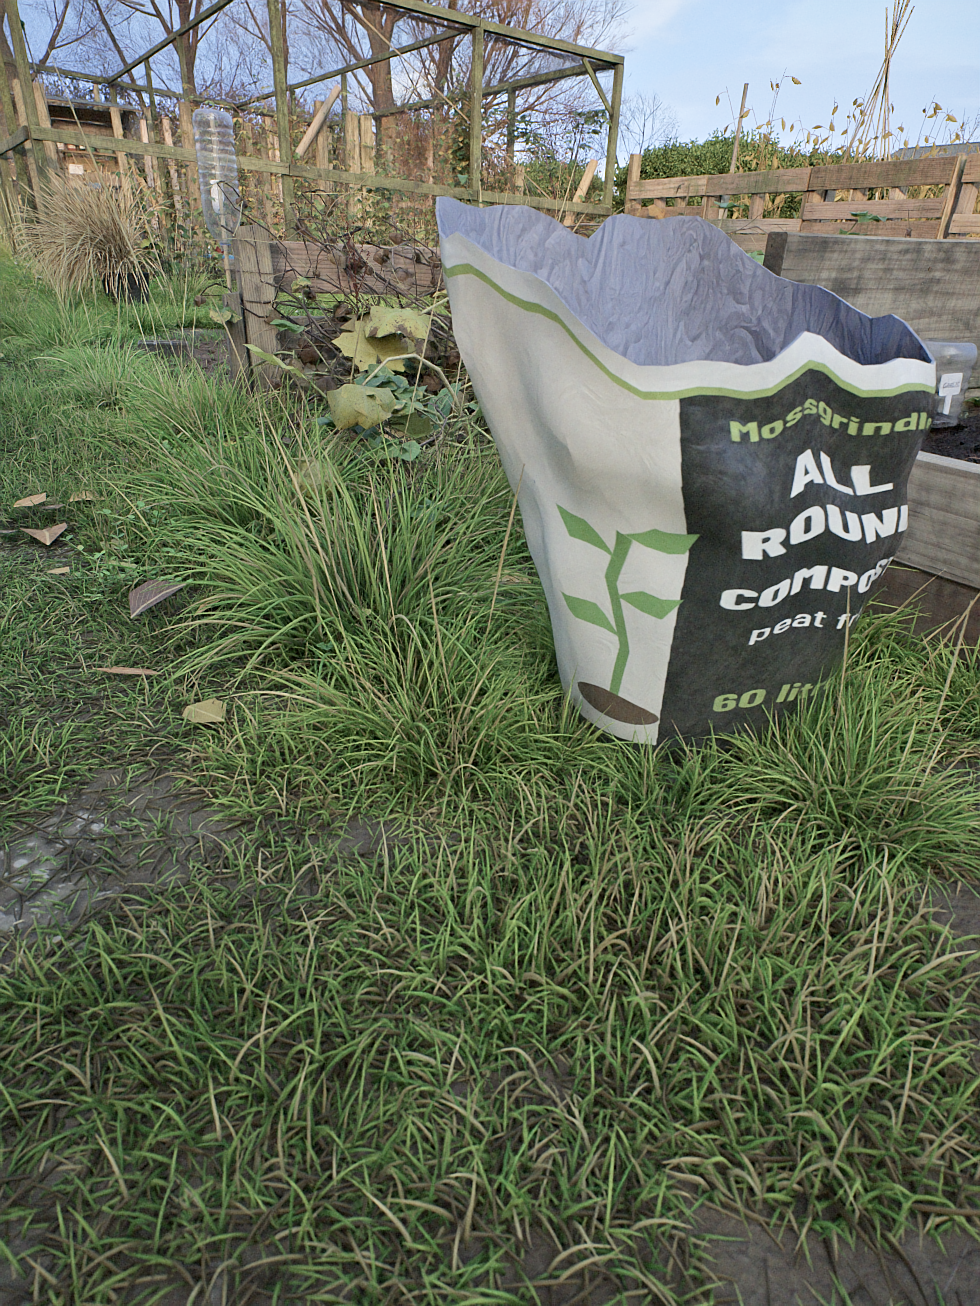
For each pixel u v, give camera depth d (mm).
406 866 755
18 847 762
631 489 735
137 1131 528
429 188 6538
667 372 671
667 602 794
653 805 845
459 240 743
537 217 884
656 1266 464
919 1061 586
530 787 856
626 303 943
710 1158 512
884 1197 510
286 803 832
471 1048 587
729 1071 583
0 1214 487
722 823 830
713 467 709
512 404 792
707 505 723
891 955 690
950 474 1068
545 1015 577
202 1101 550
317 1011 558
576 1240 485
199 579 1317
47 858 750
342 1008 617
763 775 836
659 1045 595
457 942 639
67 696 996
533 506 854
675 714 869
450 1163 519
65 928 675
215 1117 526
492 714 873
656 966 640
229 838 786
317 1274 463
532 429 788
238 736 903
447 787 795
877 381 737
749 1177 490
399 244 2306
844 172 5234
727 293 958
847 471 792
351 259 2361
